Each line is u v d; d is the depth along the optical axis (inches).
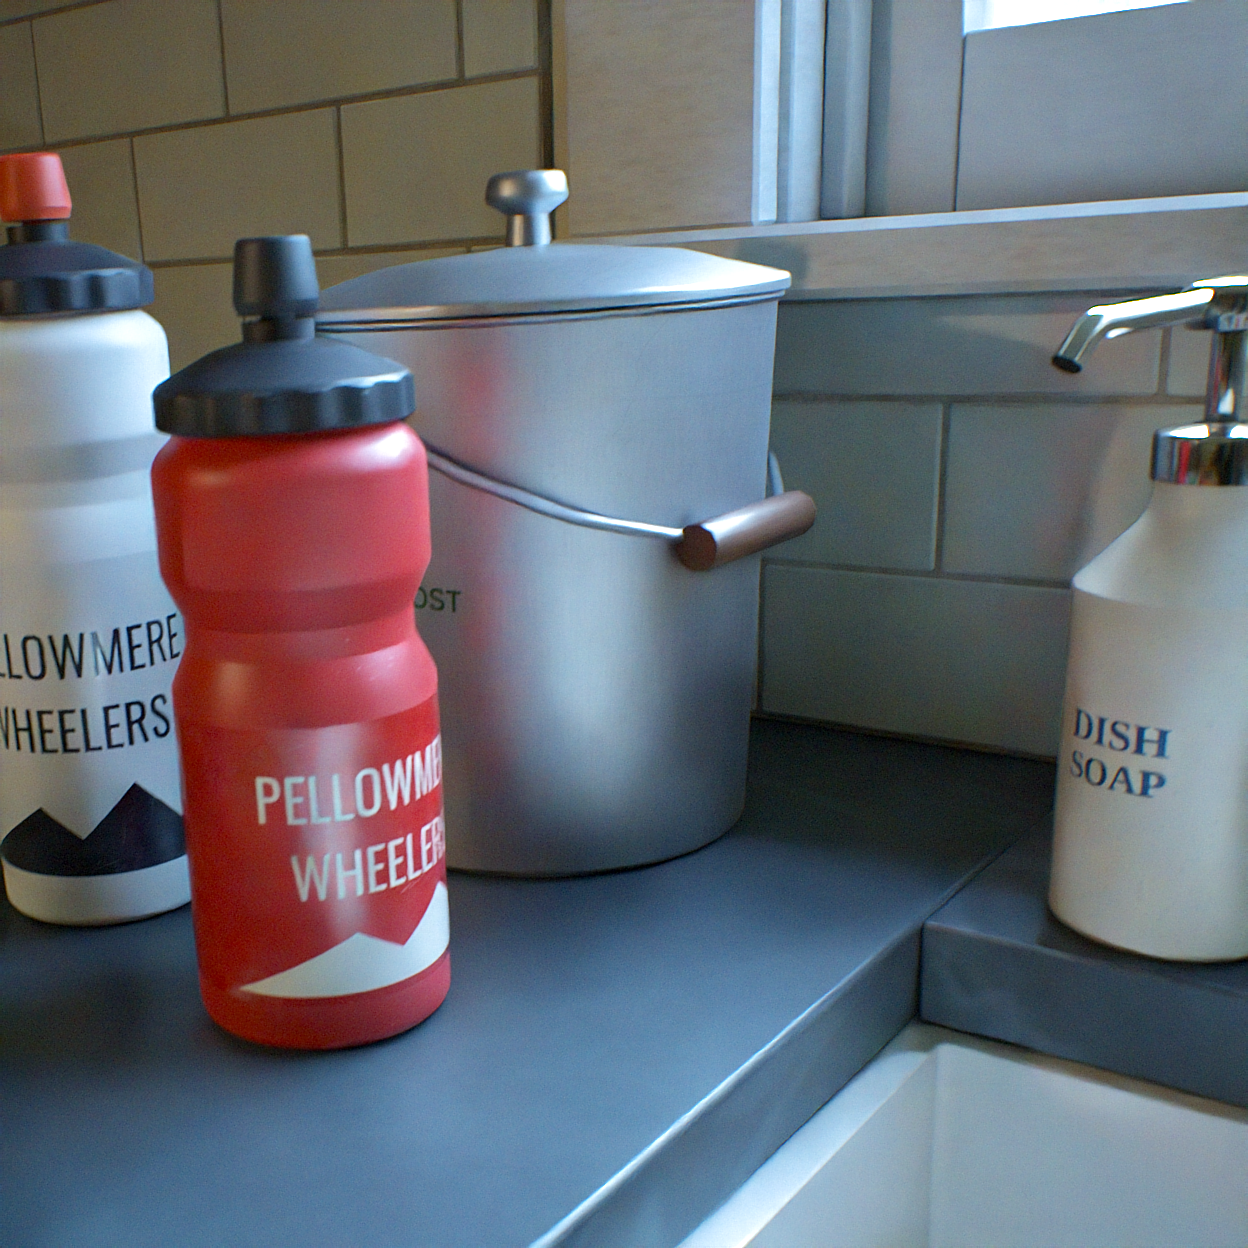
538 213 21.15
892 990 18.81
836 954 18.45
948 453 24.00
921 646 25.08
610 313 18.54
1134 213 20.14
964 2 24.18
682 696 20.68
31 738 19.80
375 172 29.73
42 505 19.01
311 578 15.29
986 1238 19.42
